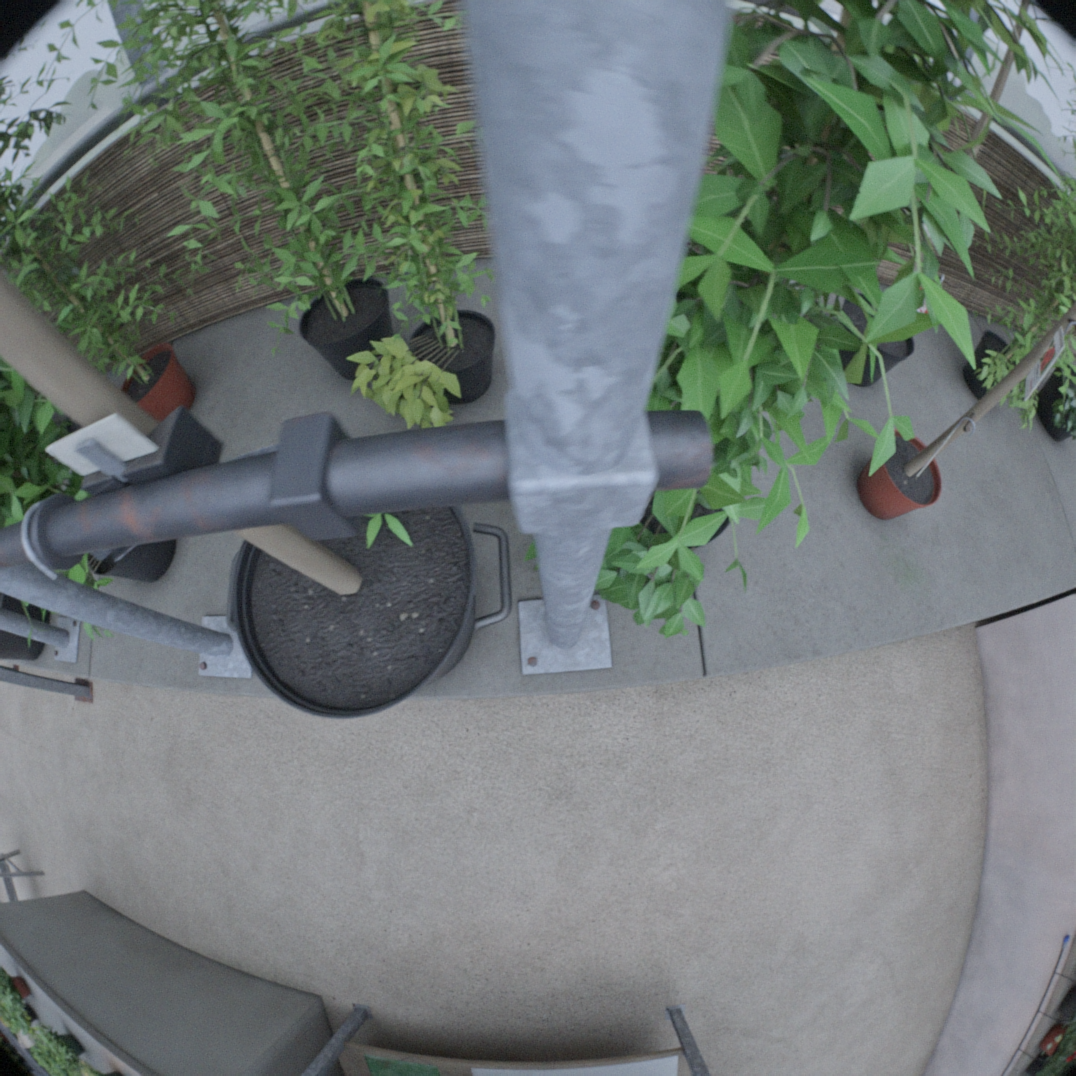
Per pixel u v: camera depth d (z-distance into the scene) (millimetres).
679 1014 940
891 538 652
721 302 155
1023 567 621
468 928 1118
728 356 277
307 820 1229
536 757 1301
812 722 1294
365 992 1011
